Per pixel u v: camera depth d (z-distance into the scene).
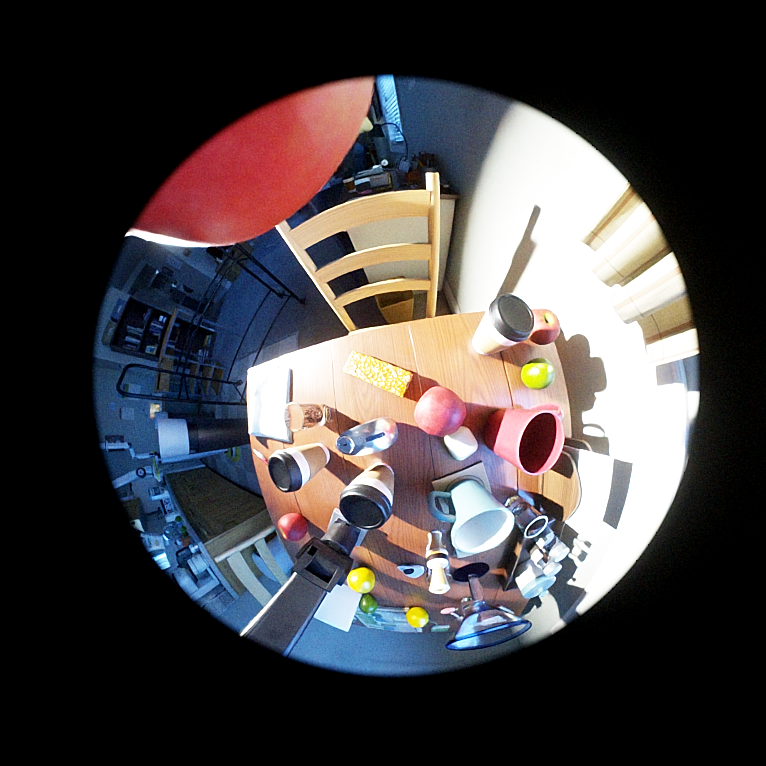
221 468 1.198
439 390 0.184
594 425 0.153
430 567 0.119
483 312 0.248
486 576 0.134
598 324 0.128
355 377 0.264
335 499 0.230
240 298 1.694
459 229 0.519
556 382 0.201
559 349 0.253
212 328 1.836
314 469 0.186
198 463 1.117
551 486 0.141
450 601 0.120
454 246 0.650
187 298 1.588
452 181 0.332
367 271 0.809
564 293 0.191
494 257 0.392
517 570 0.109
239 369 1.343
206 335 1.588
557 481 0.130
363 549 0.199
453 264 0.758
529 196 0.127
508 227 0.257
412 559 0.181
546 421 0.139
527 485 0.179
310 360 0.287
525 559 0.121
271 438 0.274
